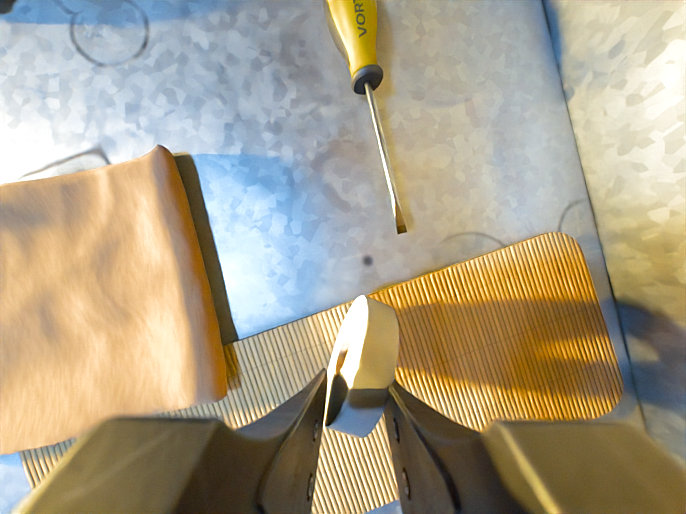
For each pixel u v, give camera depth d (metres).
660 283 0.164
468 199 0.187
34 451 0.162
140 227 0.156
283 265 0.177
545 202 0.191
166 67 0.173
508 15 0.189
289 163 0.178
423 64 0.185
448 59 0.186
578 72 0.179
